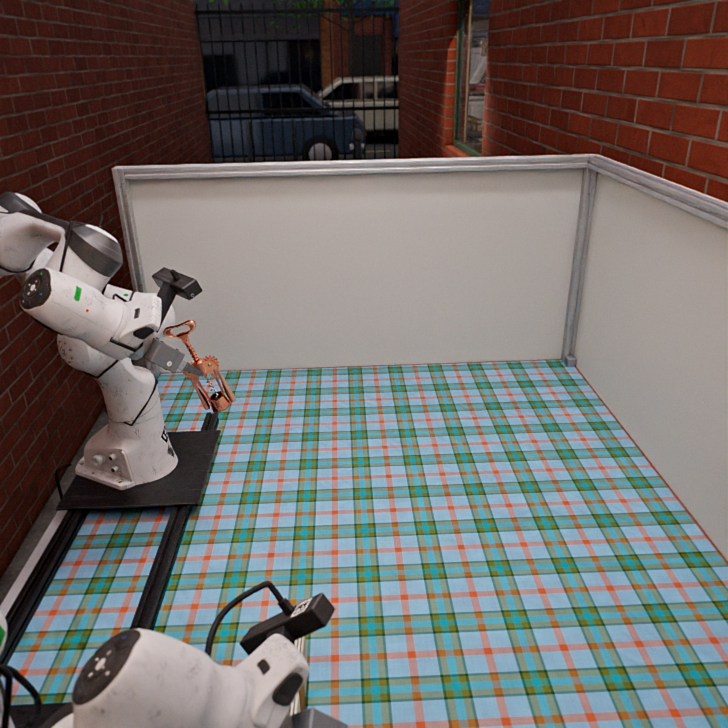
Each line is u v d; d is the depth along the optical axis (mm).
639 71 1866
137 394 1358
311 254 1872
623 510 1368
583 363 1931
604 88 2099
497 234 1868
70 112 3386
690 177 1631
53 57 3198
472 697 978
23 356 2747
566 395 1829
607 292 1739
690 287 1323
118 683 541
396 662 1036
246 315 1942
